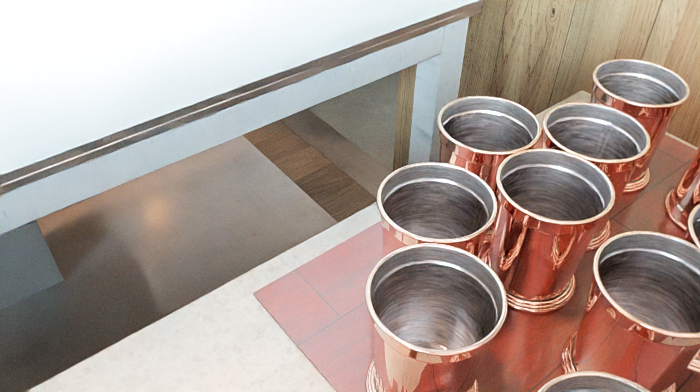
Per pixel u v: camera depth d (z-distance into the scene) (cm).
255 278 50.3
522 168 46.8
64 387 42.5
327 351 44.6
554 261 43.4
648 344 35.0
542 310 46.9
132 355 44.5
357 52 69.9
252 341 45.6
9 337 114.7
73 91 50.4
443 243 38.7
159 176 151.5
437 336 43.5
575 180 46.4
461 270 38.8
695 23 82.7
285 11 59.7
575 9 96.6
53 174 54.1
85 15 47.7
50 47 47.3
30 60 46.9
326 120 212.3
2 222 54.4
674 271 40.0
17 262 116.2
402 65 77.6
